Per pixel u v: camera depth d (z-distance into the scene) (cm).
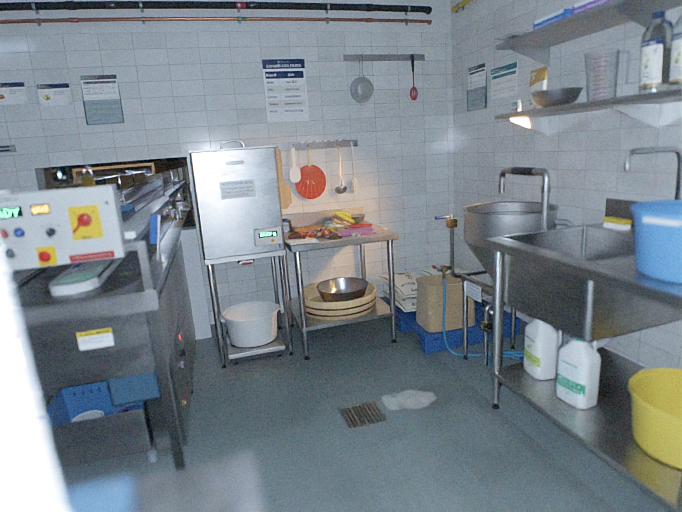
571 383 178.0
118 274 199.8
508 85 278.0
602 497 156.5
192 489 58.5
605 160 216.1
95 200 153.7
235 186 254.2
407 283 316.3
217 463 63.4
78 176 285.7
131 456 197.3
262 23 294.3
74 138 276.1
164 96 286.3
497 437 194.5
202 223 253.1
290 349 287.7
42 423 190.3
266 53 298.8
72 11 262.0
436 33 329.8
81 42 266.7
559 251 211.7
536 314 182.1
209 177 249.2
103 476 185.0
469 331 283.9
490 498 160.7
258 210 260.7
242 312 311.4
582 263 150.5
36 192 147.9
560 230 209.4
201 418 224.3
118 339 165.2
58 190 149.8
